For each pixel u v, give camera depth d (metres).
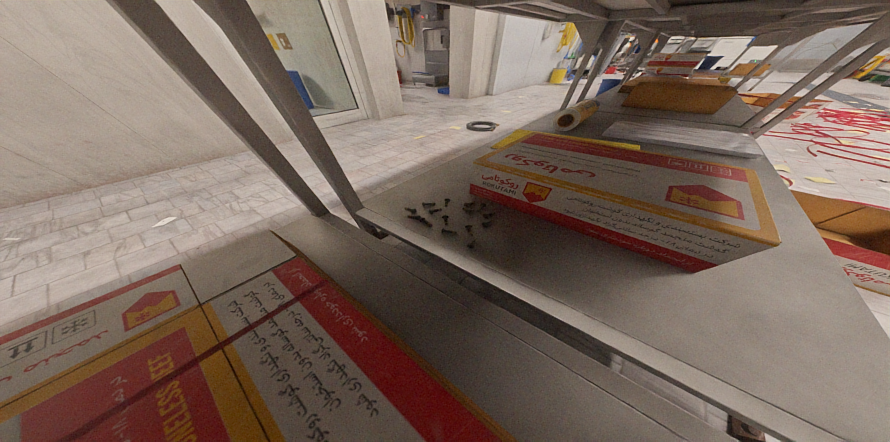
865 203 0.926
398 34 3.921
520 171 0.515
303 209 0.943
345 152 1.463
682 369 0.306
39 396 0.219
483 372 0.305
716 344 0.331
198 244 0.777
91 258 0.728
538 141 0.680
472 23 2.294
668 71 3.065
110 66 0.952
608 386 0.291
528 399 0.281
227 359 0.245
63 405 0.213
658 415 0.268
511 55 2.955
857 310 0.372
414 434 0.195
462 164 0.853
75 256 0.736
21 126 0.888
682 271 0.439
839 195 1.001
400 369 0.235
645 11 1.091
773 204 0.622
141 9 0.242
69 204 0.987
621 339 0.338
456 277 0.657
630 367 0.469
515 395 0.284
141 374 0.233
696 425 0.260
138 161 1.166
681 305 0.381
